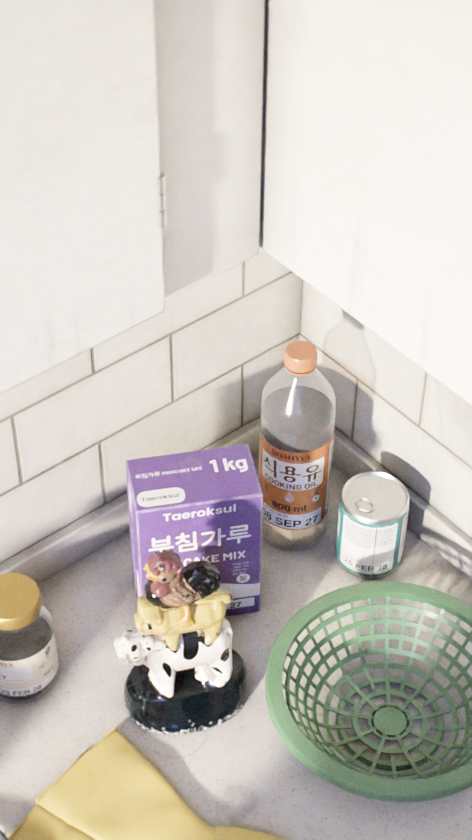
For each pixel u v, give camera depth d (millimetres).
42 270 922
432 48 849
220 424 1713
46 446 1528
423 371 1551
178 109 949
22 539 1590
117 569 1651
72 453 1563
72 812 1413
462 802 1443
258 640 1582
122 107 888
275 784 1455
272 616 1605
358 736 1489
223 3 922
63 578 1640
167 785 1438
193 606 1424
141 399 1588
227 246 1060
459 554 1637
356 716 1506
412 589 1538
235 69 962
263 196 1060
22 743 1486
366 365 1632
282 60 968
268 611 1610
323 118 962
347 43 908
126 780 1439
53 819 1419
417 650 1575
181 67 929
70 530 1625
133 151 915
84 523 1633
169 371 1593
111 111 884
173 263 1031
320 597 1529
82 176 898
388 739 1487
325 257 1032
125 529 1684
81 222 920
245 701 1522
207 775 1462
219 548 1521
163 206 958
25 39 812
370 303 1014
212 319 1591
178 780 1457
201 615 1425
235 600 1587
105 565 1654
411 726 1499
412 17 851
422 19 845
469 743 1492
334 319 1642
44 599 1619
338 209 994
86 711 1514
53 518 1605
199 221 1024
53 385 1481
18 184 868
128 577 1642
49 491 1574
